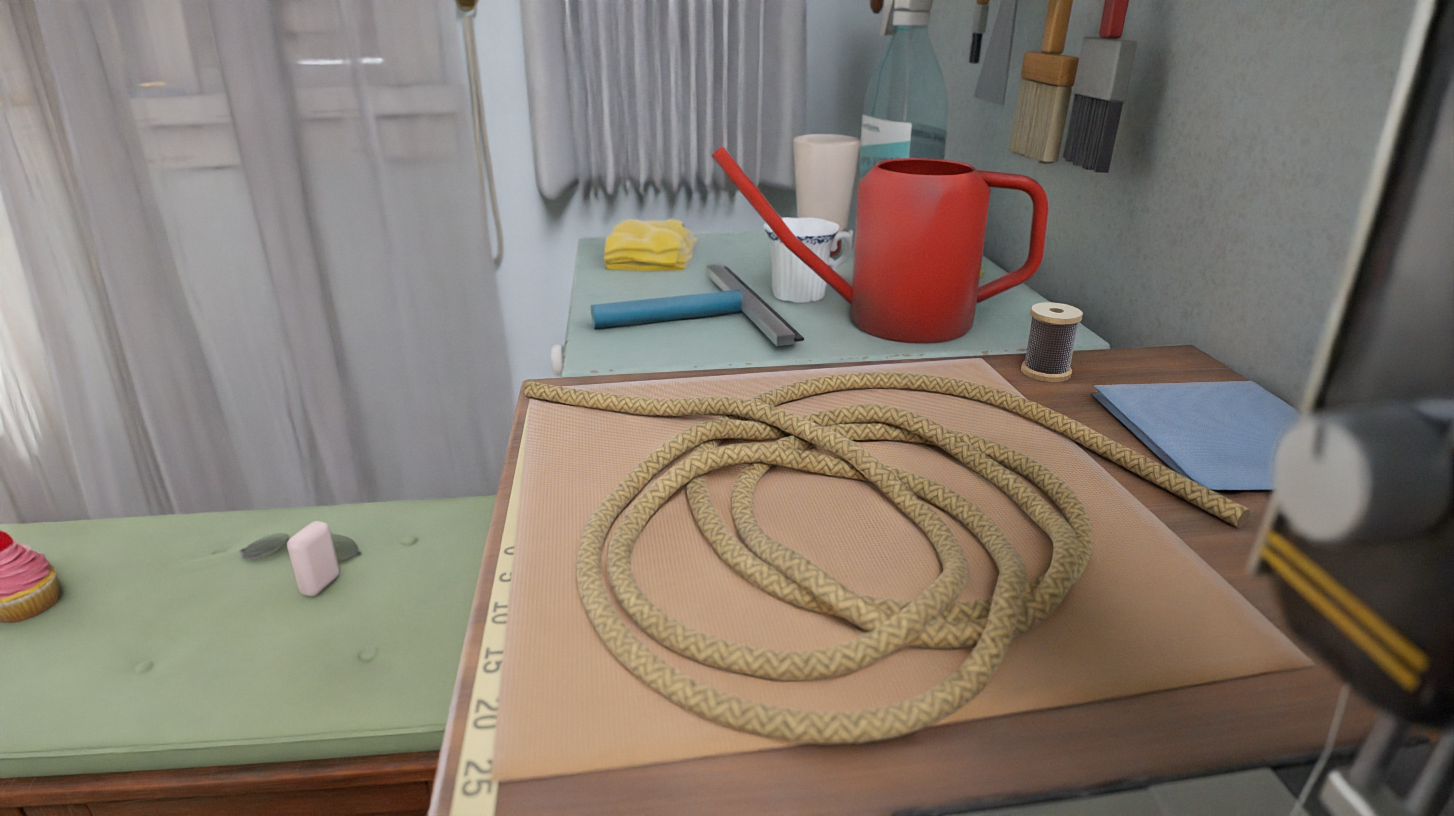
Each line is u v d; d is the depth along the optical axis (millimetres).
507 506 379
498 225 1173
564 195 1176
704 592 323
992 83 727
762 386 492
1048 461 412
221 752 646
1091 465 408
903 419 420
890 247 584
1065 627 302
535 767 248
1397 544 132
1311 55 443
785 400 467
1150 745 254
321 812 698
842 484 394
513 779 245
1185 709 267
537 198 1173
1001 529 360
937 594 291
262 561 823
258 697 665
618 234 790
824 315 663
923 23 756
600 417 457
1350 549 142
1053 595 298
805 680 280
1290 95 461
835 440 395
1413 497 120
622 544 335
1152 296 605
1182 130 558
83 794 634
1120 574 330
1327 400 149
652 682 271
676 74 1050
